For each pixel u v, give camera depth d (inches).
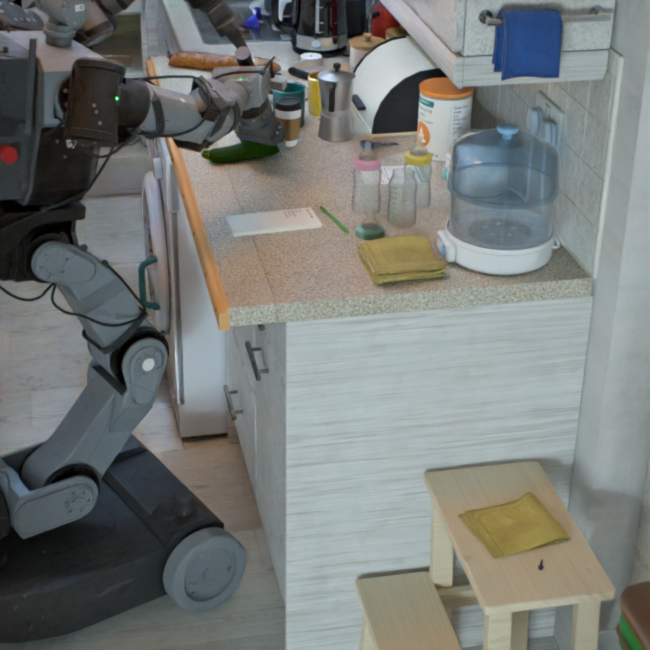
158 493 127.64
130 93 99.92
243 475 143.74
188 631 122.14
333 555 112.80
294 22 153.41
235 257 107.59
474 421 109.36
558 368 108.61
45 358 164.87
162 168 137.79
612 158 100.47
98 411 120.41
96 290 113.56
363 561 113.75
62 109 101.44
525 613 117.02
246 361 127.39
